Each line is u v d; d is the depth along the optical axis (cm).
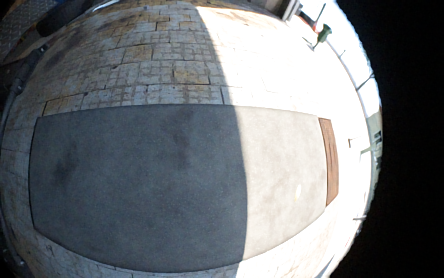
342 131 29.2
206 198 24.3
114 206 23.7
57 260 16.3
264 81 34.1
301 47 48.6
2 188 20.6
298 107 31.7
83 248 19.5
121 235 21.7
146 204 24.0
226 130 28.5
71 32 48.5
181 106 30.2
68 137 28.1
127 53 37.0
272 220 21.7
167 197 24.5
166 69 34.3
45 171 25.1
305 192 22.9
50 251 17.1
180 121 29.1
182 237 21.8
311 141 27.5
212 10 50.8
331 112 32.3
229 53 37.3
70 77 35.1
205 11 49.4
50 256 16.2
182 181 25.4
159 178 25.6
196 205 23.9
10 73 30.1
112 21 46.9
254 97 32.0
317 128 28.9
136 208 23.7
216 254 20.1
